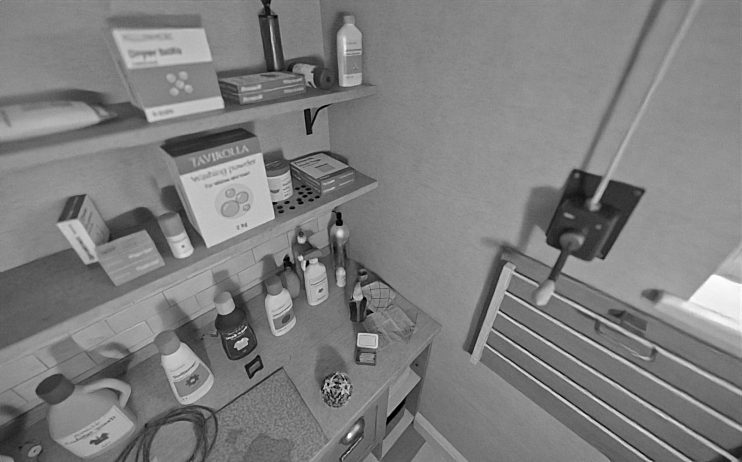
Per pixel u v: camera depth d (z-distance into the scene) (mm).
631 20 471
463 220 861
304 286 1231
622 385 697
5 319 571
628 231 584
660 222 544
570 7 517
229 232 774
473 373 1105
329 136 1167
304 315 1149
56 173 672
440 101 765
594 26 504
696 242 519
